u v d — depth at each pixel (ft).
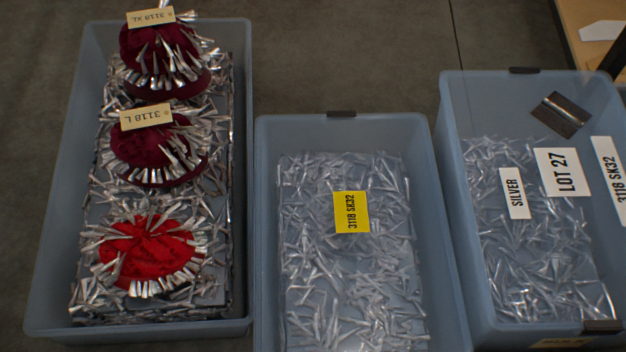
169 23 4.427
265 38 5.903
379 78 5.666
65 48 5.723
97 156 4.730
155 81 4.632
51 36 5.804
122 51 4.642
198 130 4.462
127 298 4.016
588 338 3.684
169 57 4.541
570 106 4.128
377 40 5.948
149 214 3.873
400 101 5.518
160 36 4.411
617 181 3.803
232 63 5.285
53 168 4.965
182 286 4.078
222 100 5.003
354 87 5.591
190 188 4.473
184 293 4.051
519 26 6.142
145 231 3.890
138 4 6.102
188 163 4.304
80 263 4.190
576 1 5.601
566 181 3.788
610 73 4.682
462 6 6.278
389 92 5.574
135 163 4.221
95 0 6.110
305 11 6.141
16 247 4.558
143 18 4.412
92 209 4.382
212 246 4.229
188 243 3.927
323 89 5.563
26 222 4.679
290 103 5.453
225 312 4.116
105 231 3.921
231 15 6.066
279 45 5.857
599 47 5.270
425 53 5.874
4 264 4.477
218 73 5.169
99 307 3.974
